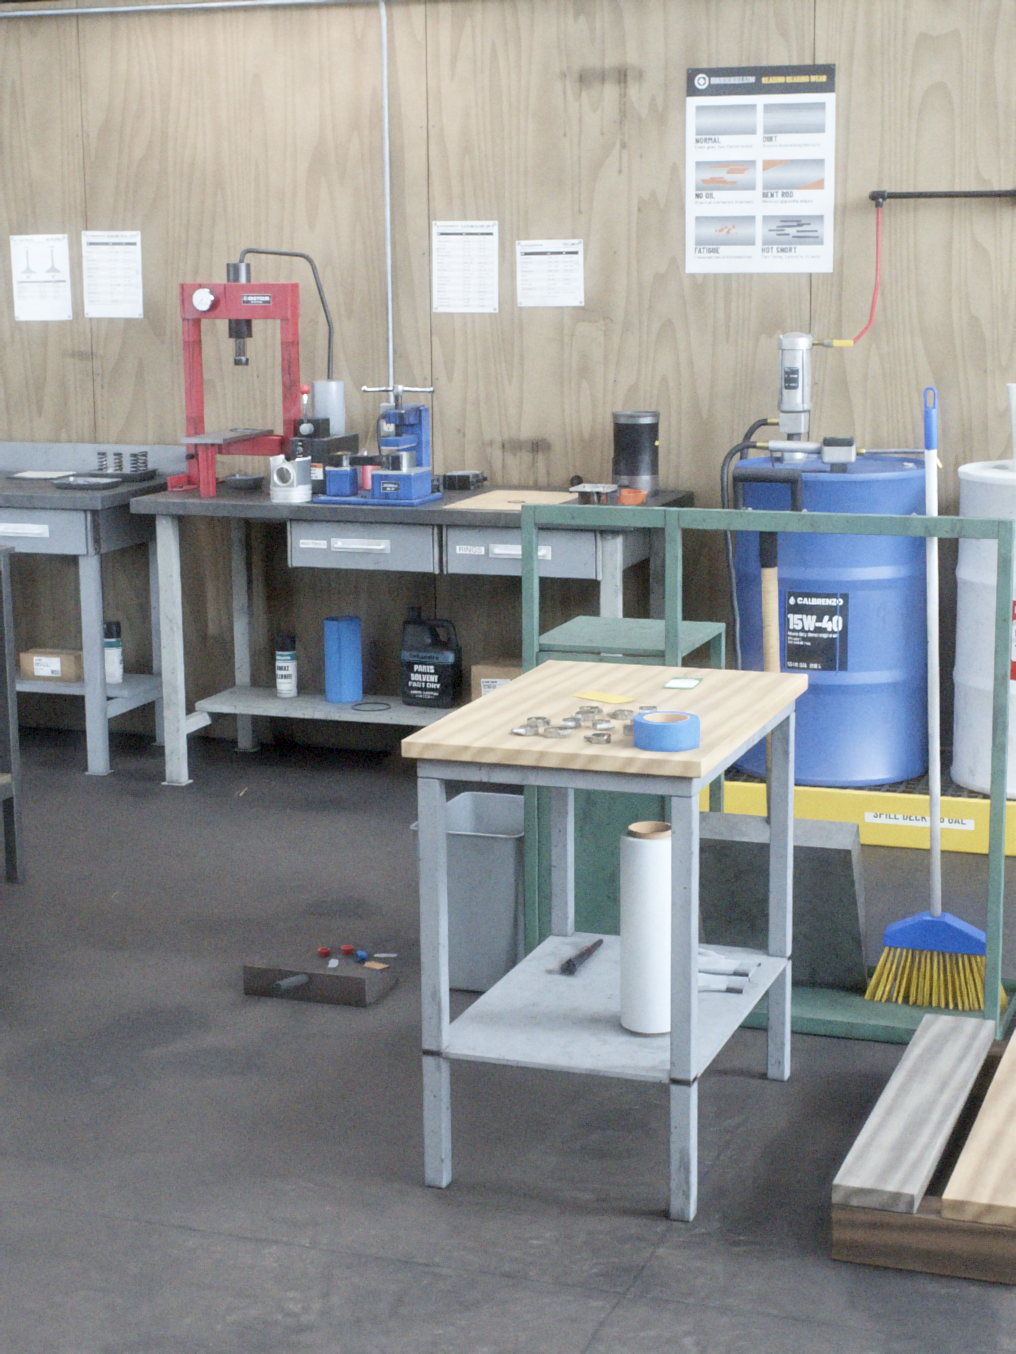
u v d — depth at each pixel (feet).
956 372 22.634
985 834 21.050
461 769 13.354
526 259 23.883
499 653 24.785
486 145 23.809
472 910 17.291
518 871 17.139
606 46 23.205
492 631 24.766
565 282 23.788
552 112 23.513
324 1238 13.237
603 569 22.070
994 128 22.097
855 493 21.105
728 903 17.115
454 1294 12.527
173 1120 15.013
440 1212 13.570
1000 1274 12.574
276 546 25.440
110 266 25.491
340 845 21.649
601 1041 13.866
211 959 18.312
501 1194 13.813
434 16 23.745
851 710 21.487
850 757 21.571
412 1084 15.599
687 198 23.206
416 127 24.026
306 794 23.611
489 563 22.378
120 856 21.349
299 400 23.987
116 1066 15.992
